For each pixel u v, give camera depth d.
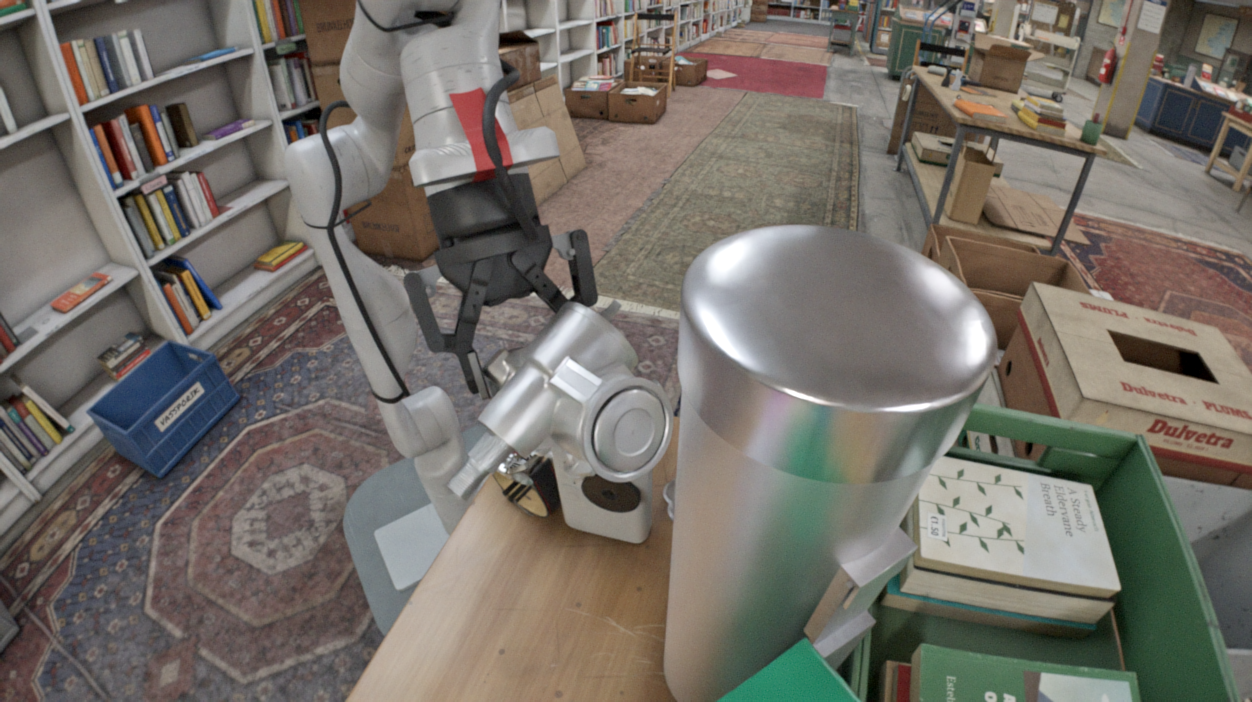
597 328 0.319
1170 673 0.279
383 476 1.062
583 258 0.394
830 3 13.304
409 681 0.361
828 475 0.146
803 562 0.181
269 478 1.376
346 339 1.917
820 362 0.137
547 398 0.308
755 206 2.909
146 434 1.260
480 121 0.303
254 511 1.280
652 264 2.375
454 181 0.318
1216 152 4.540
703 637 0.256
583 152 3.635
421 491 1.037
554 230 2.643
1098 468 0.440
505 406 0.302
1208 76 5.366
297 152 0.486
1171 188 3.908
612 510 0.435
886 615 0.401
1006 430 0.450
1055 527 0.379
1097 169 4.066
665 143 3.809
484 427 1.187
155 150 1.490
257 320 2.014
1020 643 0.367
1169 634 0.296
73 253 1.394
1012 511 0.396
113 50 1.235
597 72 5.129
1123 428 0.768
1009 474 0.428
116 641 0.906
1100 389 0.782
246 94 1.882
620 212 2.818
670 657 0.330
